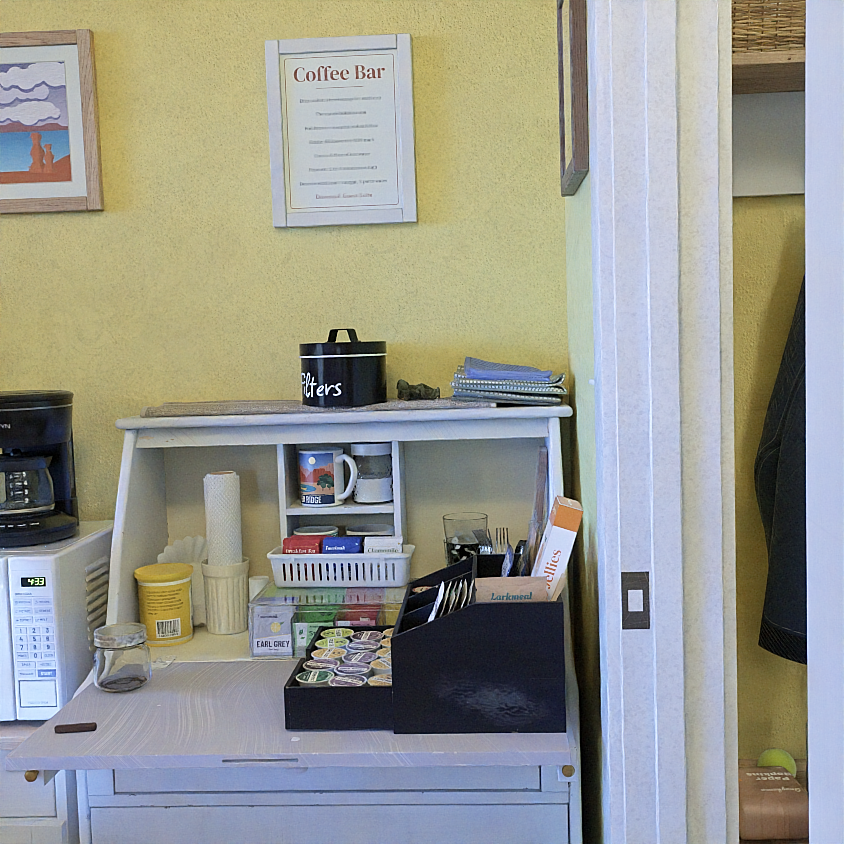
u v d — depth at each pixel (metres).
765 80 1.764
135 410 1.998
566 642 1.639
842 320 0.253
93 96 1.933
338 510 1.847
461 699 1.334
